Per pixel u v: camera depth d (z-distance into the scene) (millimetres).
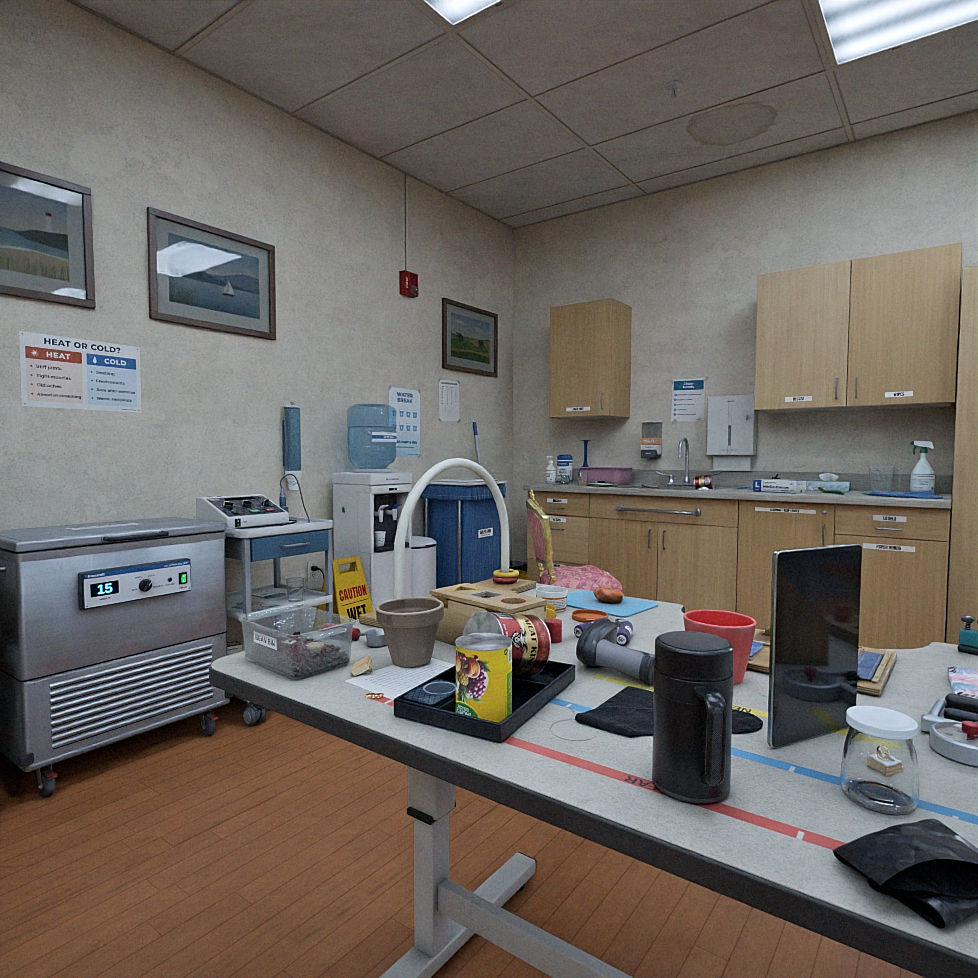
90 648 2074
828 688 794
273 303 3174
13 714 1984
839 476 3614
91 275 2506
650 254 4240
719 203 3958
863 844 535
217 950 1397
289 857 1718
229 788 2071
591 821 622
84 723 2064
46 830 1839
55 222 2412
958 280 3004
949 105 3148
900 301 3145
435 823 1295
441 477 4301
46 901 1548
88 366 2529
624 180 4018
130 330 2654
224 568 2448
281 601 2797
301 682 976
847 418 3593
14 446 2341
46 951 1393
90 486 2552
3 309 2299
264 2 2436
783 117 3262
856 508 3065
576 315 4225
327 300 3473
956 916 470
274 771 2182
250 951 1394
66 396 2470
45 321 2406
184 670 2332
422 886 1312
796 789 667
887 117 3251
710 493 3442
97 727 2097
